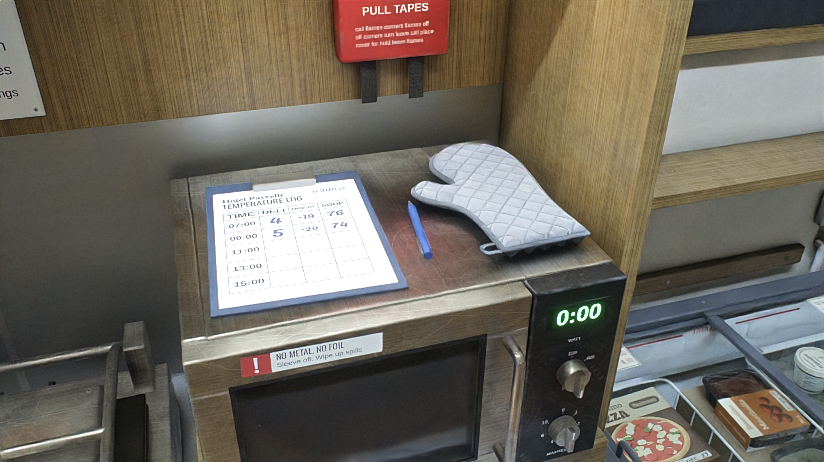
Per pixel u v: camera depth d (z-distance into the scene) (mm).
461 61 1130
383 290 793
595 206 956
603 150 915
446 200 943
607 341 876
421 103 1145
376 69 1092
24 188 1014
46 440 844
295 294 782
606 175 918
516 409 820
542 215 893
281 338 728
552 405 905
